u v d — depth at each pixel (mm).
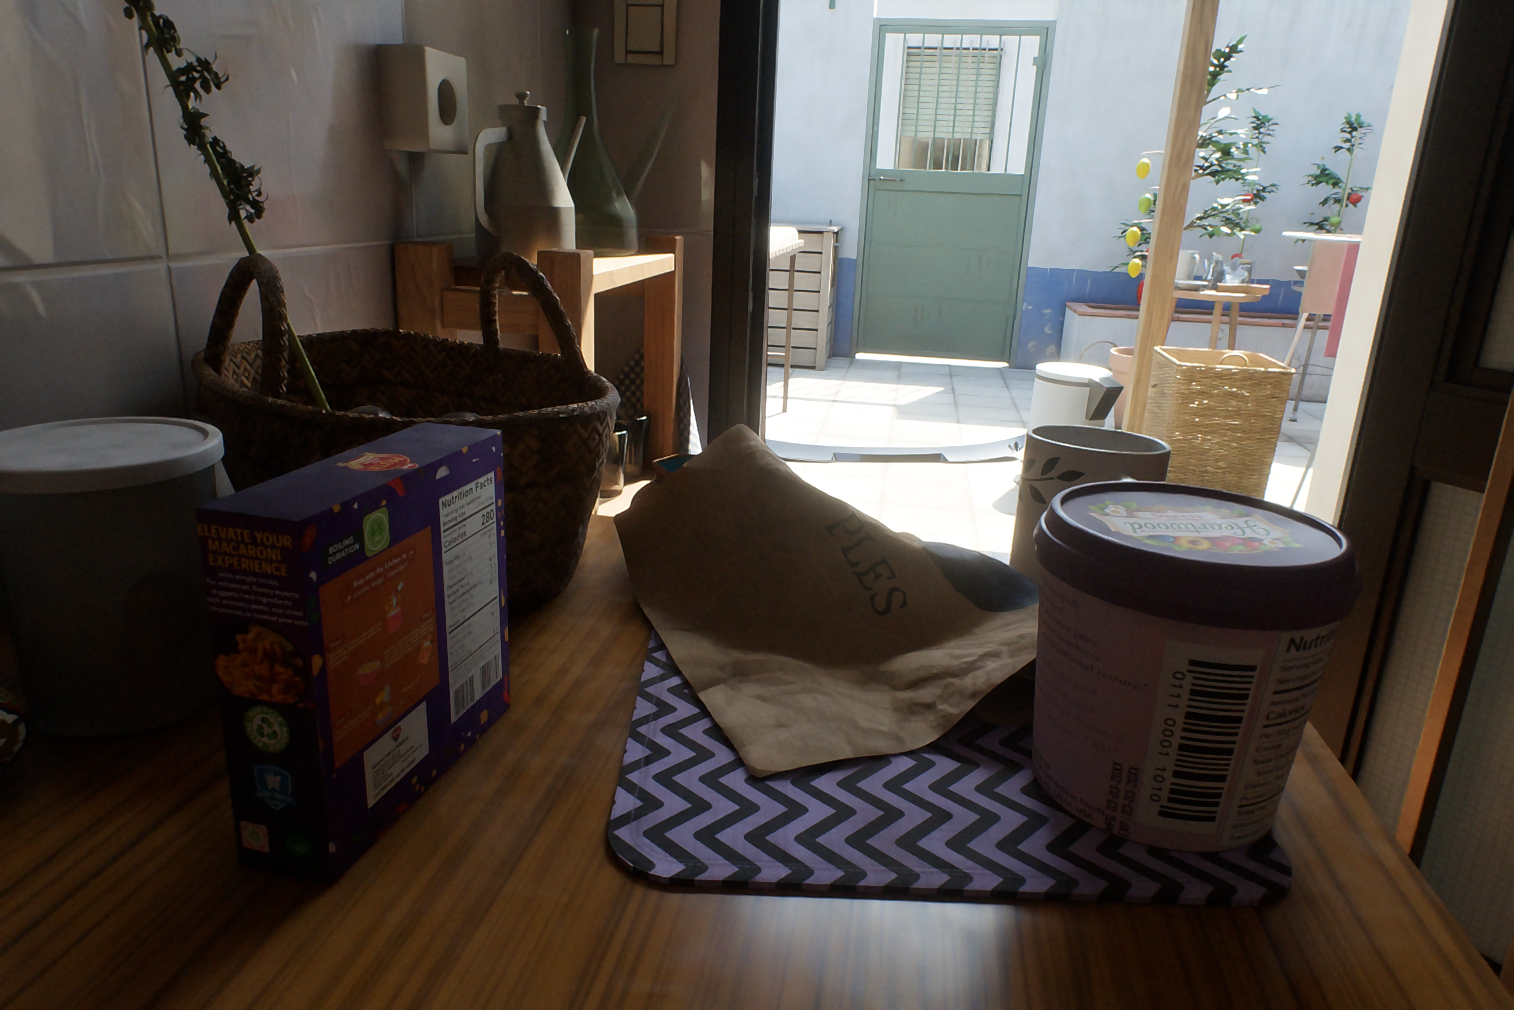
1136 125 5733
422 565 372
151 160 614
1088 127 5777
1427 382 1181
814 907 340
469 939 319
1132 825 374
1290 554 356
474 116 1043
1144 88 5674
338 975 303
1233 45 4068
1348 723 1309
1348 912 348
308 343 729
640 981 305
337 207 814
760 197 1380
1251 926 340
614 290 1249
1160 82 5652
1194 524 385
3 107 513
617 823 375
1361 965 324
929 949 323
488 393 726
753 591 550
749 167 1327
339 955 310
